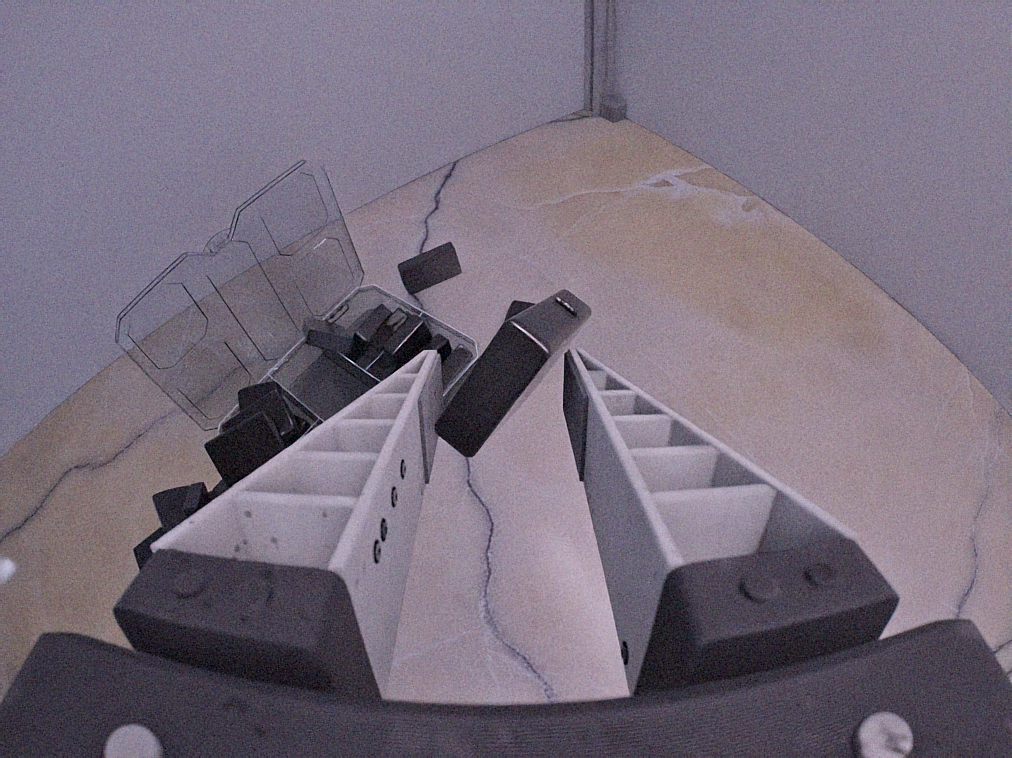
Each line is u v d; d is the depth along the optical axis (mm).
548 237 522
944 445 347
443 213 558
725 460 81
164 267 463
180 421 429
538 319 123
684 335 439
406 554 92
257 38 366
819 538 60
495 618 320
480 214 552
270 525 70
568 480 373
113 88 306
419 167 593
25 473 404
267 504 68
